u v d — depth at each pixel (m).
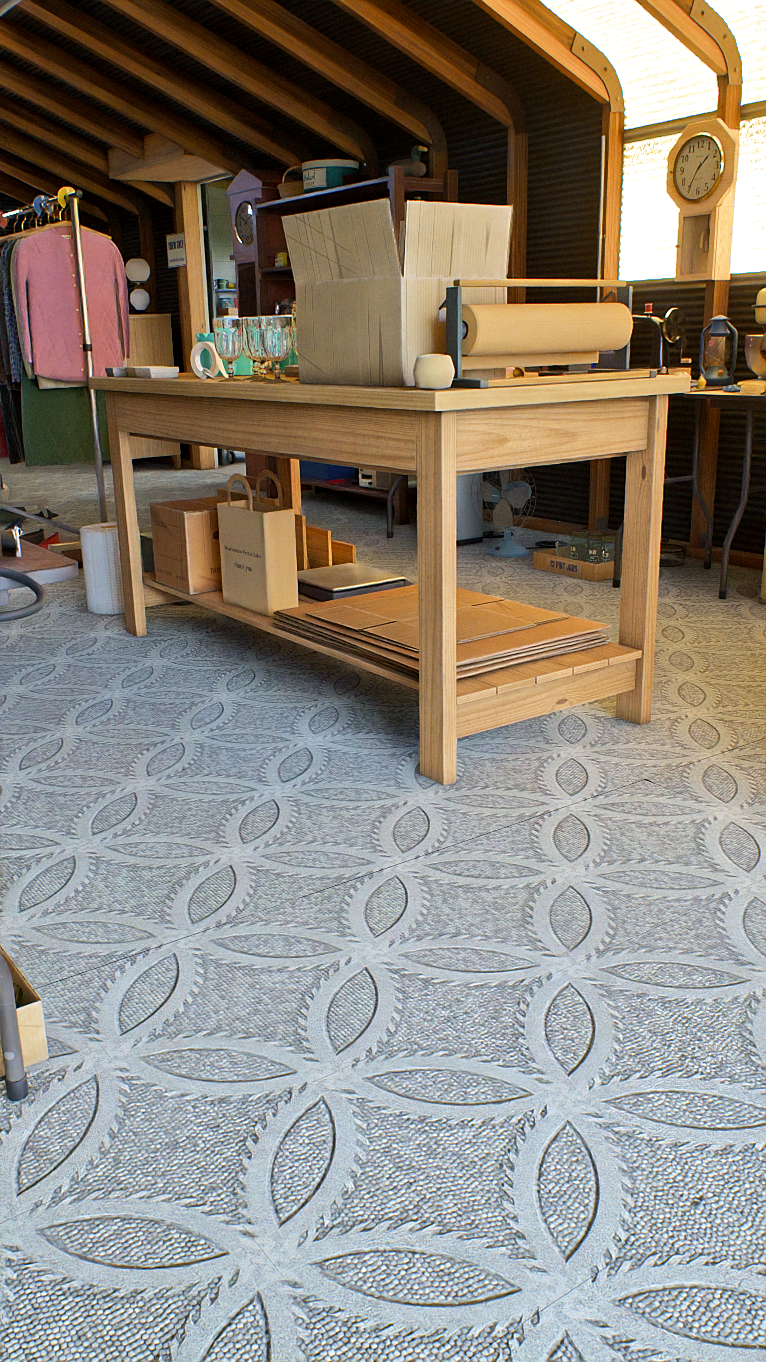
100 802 2.472
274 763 2.671
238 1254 1.245
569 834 2.255
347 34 5.203
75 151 7.673
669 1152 1.381
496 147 5.521
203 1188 1.343
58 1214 1.309
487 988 1.735
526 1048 1.588
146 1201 1.325
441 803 2.419
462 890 2.041
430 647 2.454
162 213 8.523
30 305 4.650
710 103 4.501
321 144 6.557
